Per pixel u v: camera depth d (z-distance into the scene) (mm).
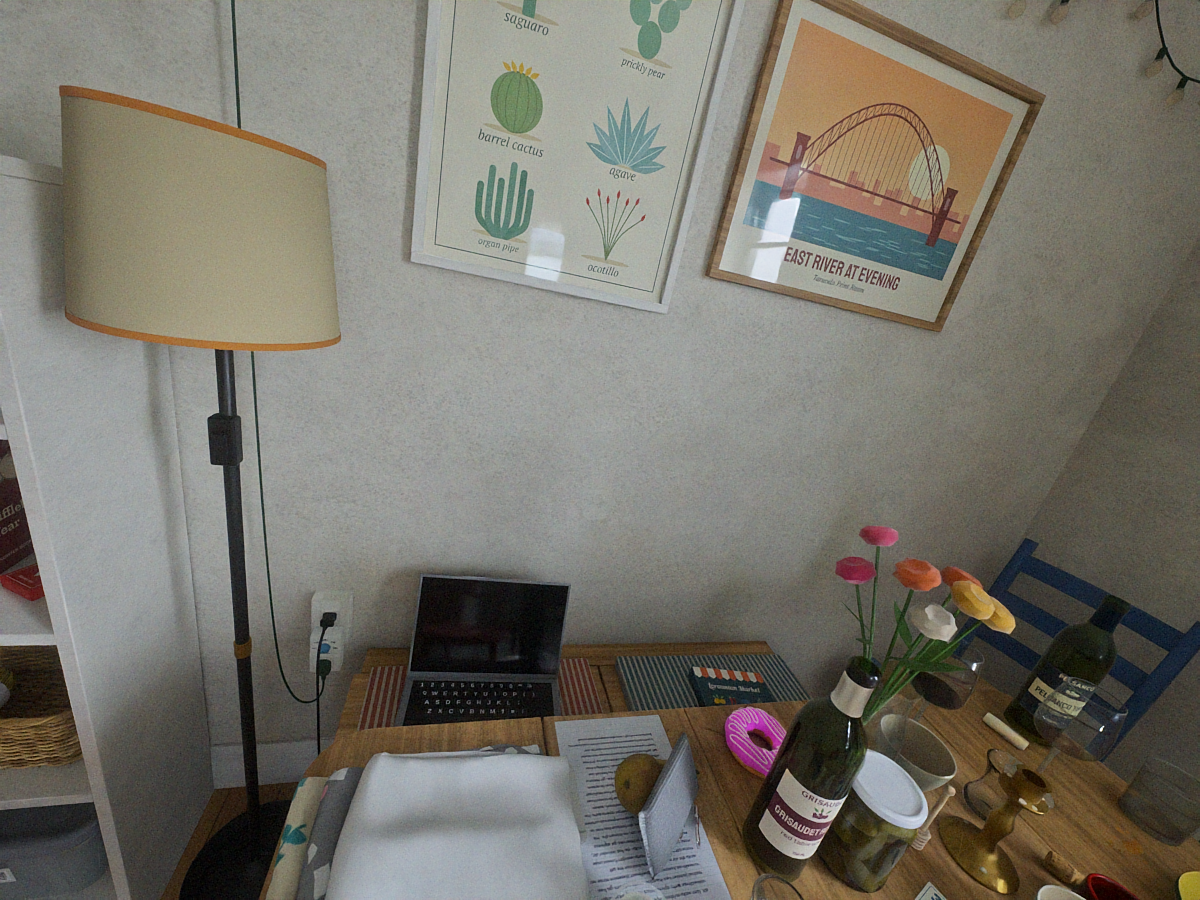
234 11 627
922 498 1336
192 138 459
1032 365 1242
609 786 596
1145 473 1258
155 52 644
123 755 769
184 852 1010
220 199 483
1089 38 943
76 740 749
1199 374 1183
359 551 994
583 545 1123
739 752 654
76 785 739
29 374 527
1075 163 1043
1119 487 1304
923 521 1374
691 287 946
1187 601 1161
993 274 1104
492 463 989
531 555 1099
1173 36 983
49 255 535
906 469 1278
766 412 1102
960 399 1228
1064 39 932
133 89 652
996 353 1198
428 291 836
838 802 487
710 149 856
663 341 975
